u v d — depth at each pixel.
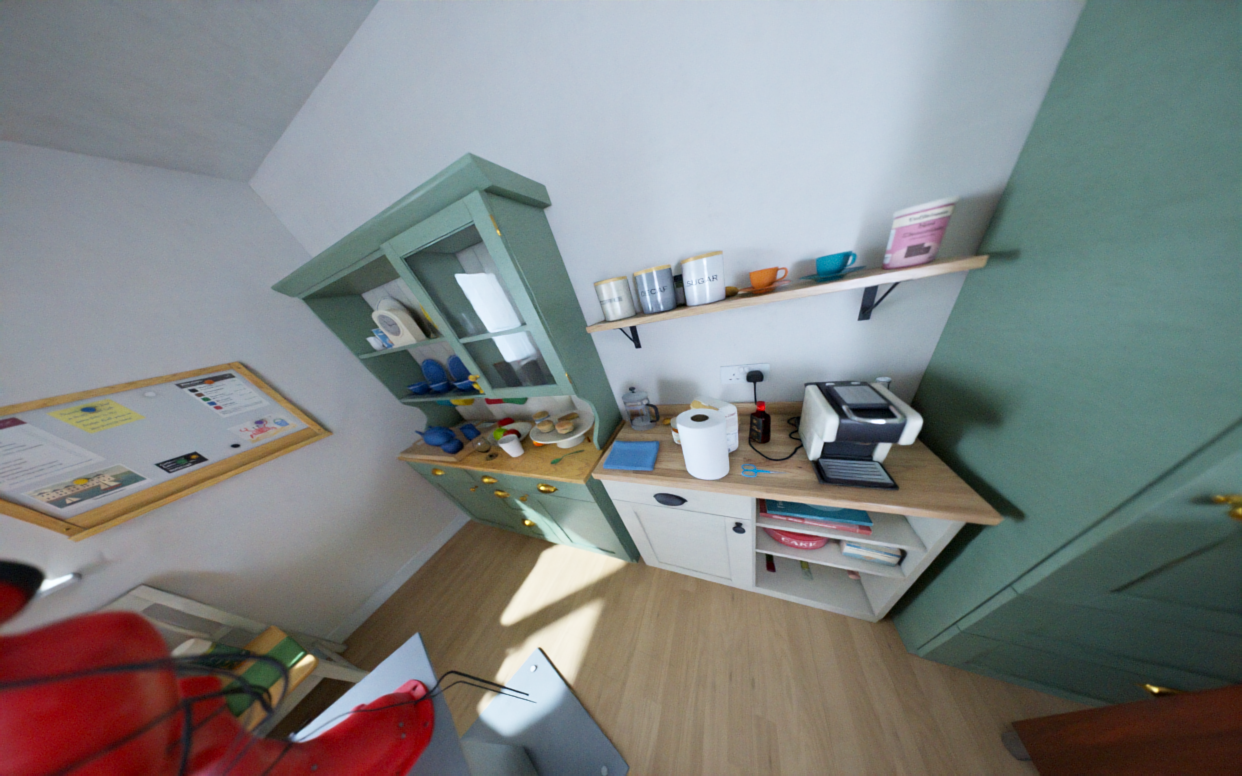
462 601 1.303
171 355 0.901
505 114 0.653
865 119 0.486
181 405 0.909
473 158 0.512
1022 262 0.452
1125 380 0.339
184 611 0.862
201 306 0.956
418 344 1.004
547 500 1.085
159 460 0.870
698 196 0.633
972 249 0.545
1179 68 0.288
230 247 1.016
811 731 0.735
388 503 1.437
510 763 0.711
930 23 0.411
